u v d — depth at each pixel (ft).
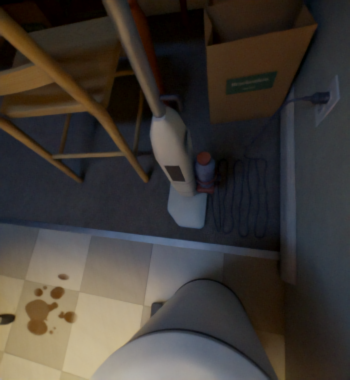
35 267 3.236
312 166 1.939
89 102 1.696
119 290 2.861
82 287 2.986
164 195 3.098
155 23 4.135
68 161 3.663
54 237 3.308
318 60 1.983
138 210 3.123
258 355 0.963
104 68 2.032
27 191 3.679
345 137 1.444
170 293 2.709
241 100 2.739
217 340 0.840
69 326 2.875
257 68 2.267
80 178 3.392
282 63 2.208
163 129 1.309
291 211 2.328
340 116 1.527
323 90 1.832
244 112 2.979
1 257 3.421
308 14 1.892
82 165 3.574
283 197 2.604
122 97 3.796
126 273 2.904
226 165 3.017
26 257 3.319
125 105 3.730
